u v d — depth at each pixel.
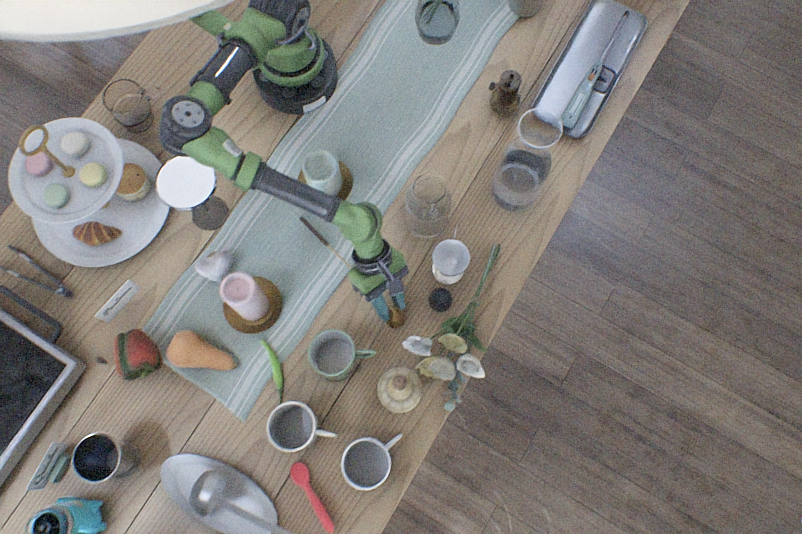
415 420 1.273
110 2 0.424
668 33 1.493
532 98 1.453
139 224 1.376
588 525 1.927
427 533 1.923
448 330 1.257
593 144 1.423
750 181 2.205
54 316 1.331
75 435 1.270
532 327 2.080
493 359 2.054
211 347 1.274
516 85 1.345
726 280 2.116
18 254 1.344
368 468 1.243
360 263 1.182
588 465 1.970
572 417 2.007
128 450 1.212
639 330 2.076
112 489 1.243
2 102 2.297
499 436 1.993
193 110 1.072
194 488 1.183
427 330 1.319
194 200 1.225
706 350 2.058
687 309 2.092
